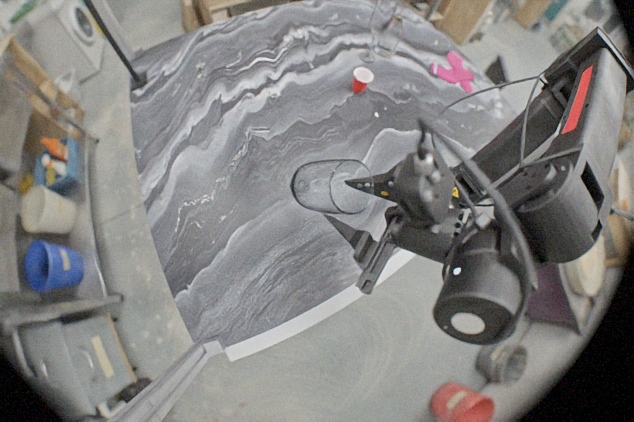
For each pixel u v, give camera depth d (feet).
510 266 0.301
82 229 2.805
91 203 3.489
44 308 1.239
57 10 3.126
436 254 0.523
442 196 0.448
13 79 2.272
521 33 8.811
